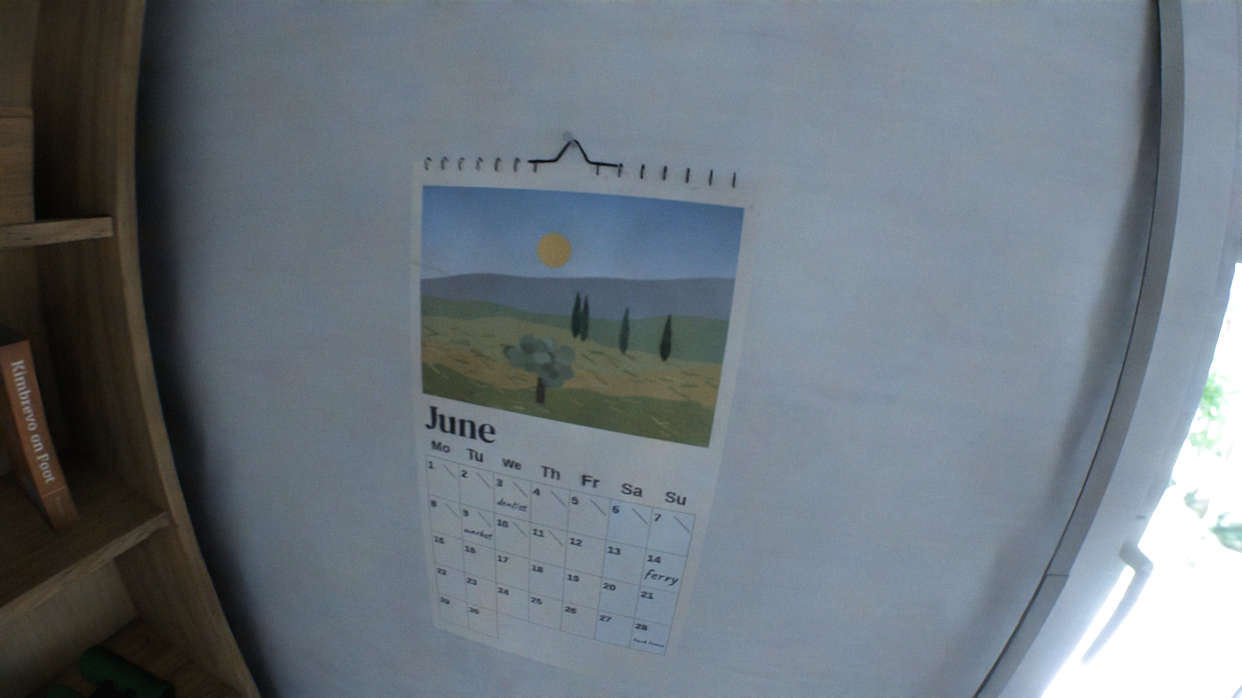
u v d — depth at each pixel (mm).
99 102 285
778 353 300
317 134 344
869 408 293
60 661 388
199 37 354
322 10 317
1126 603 278
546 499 365
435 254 337
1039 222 236
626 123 288
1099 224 223
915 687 334
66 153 315
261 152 363
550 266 318
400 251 349
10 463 333
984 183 241
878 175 258
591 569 372
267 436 445
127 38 266
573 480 354
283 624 545
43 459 298
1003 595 295
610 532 358
